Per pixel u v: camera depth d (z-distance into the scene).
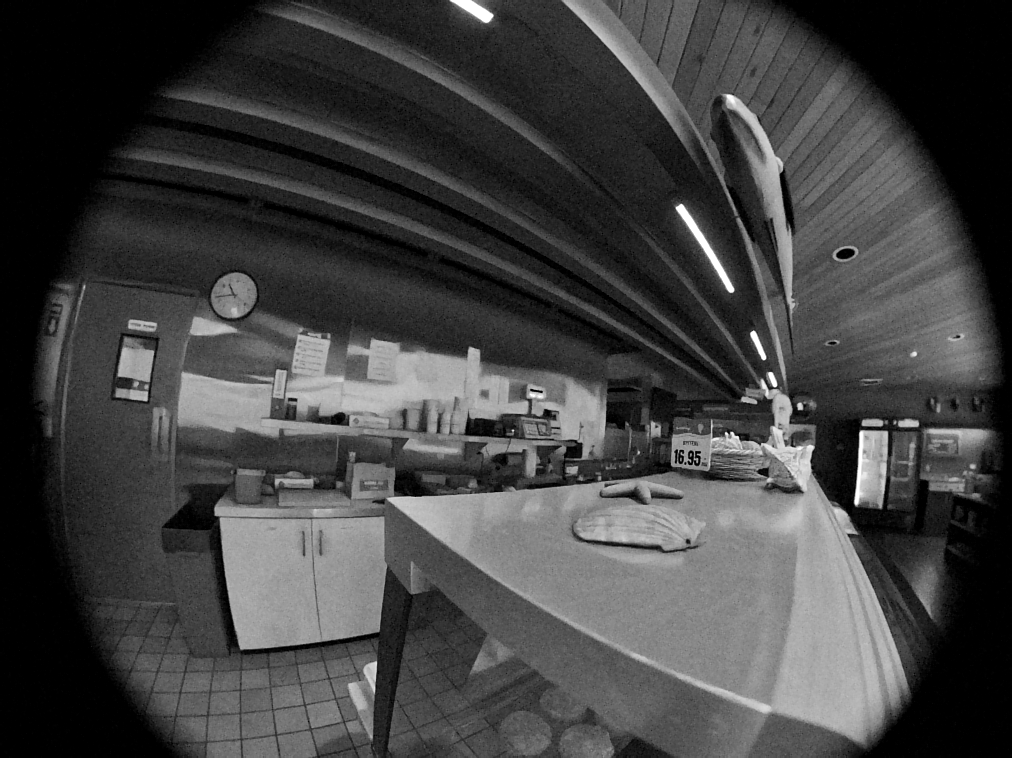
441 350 2.426
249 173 0.828
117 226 0.786
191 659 0.796
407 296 2.220
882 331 2.012
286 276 1.628
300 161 0.965
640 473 4.295
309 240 1.701
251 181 0.844
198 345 1.285
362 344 2.011
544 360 3.186
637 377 5.169
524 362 3.006
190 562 0.905
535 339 3.103
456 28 0.519
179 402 1.217
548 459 3.116
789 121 0.736
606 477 3.696
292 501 1.285
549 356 3.235
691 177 0.852
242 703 0.724
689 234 1.534
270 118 0.584
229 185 0.824
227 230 1.317
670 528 0.187
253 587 1.068
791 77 0.540
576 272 1.721
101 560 0.776
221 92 0.441
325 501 1.402
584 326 3.130
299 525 1.259
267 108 0.566
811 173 0.938
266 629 1.071
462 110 0.693
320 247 1.758
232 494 1.206
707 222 1.074
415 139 0.946
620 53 0.491
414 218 1.375
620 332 2.680
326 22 0.346
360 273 1.968
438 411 2.415
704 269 1.974
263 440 1.578
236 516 1.049
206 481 1.320
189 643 0.817
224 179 0.780
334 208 1.137
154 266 1.025
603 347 3.894
